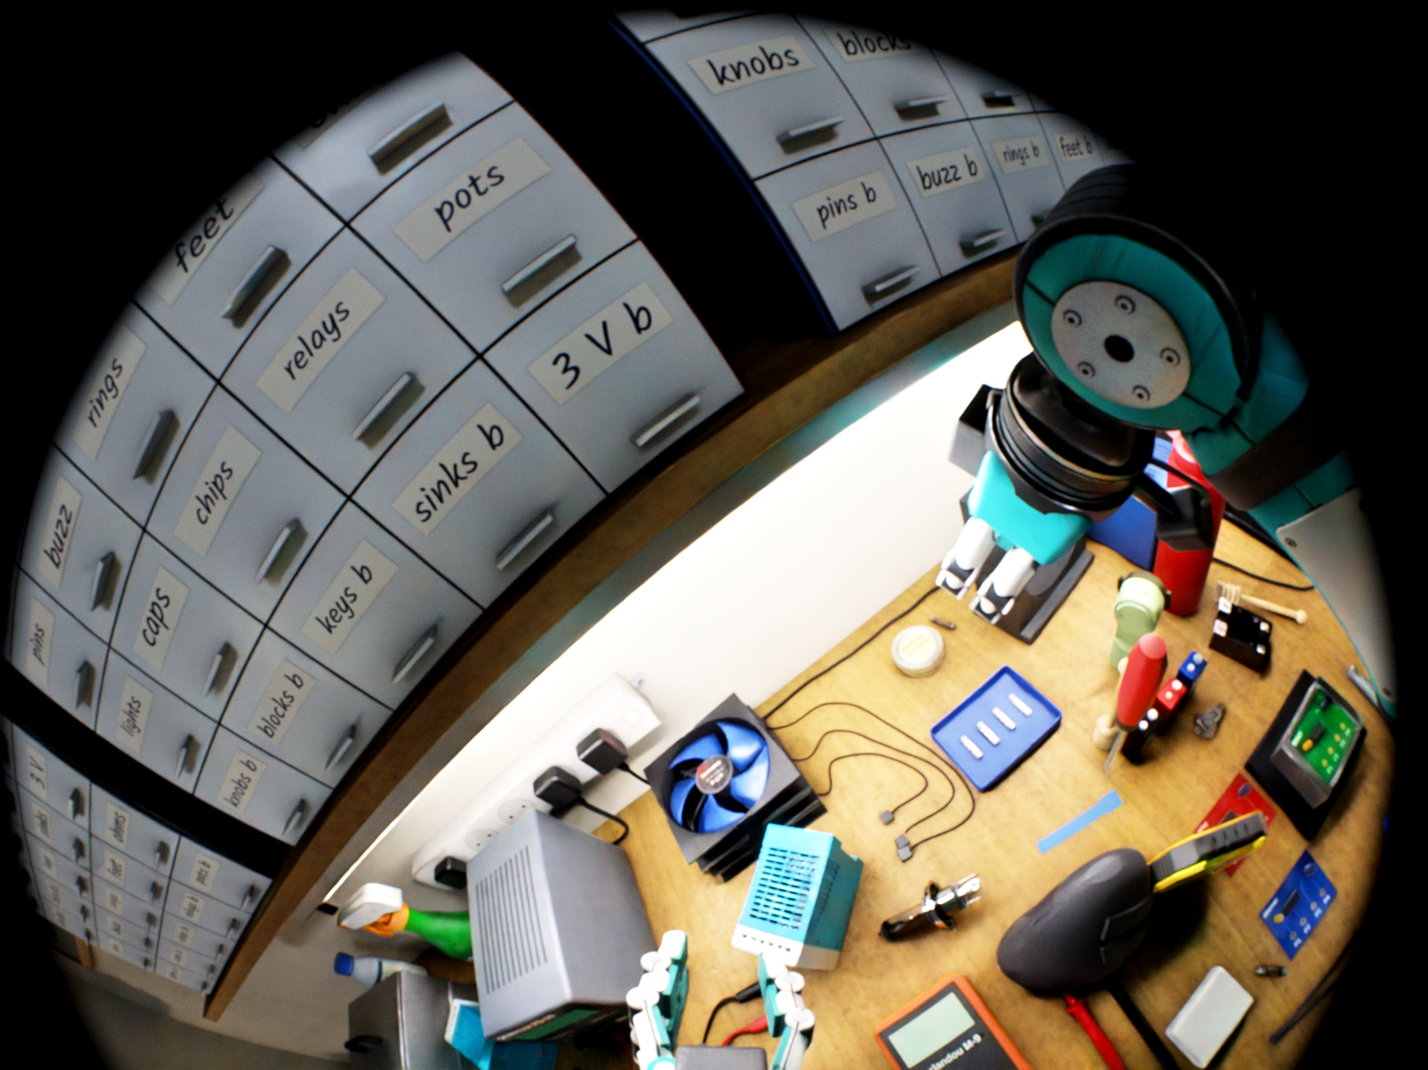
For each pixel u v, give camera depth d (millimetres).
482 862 423
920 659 417
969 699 380
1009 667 367
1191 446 71
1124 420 86
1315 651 178
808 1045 188
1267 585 229
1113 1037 190
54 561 64
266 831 191
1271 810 177
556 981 303
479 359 115
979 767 354
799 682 512
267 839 224
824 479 379
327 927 524
